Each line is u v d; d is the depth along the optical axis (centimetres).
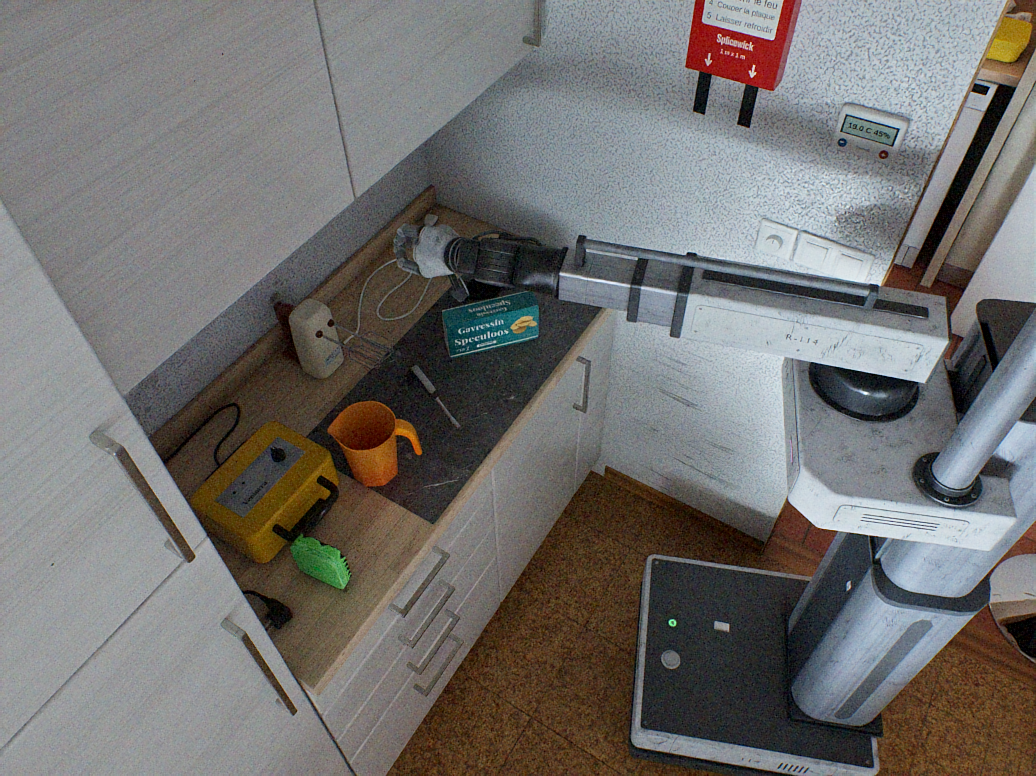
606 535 257.4
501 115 190.5
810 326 114.4
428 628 186.4
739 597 216.0
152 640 99.6
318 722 153.7
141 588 93.9
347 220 195.8
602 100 172.3
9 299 65.5
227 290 122.4
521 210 208.1
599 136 179.0
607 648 233.8
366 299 200.0
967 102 276.8
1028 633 231.0
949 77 132.6
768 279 115.4
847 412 121.5
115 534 86.7
